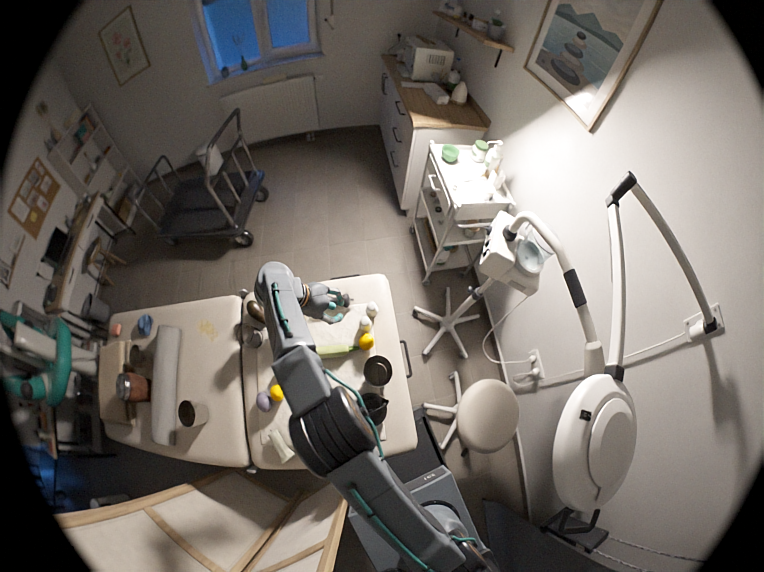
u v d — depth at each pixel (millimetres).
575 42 505
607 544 400
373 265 1811
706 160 211
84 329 817
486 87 1201
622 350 290
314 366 299
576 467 215
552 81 710
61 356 353
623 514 402
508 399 997
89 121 752
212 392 728
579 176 746
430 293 1764
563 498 211
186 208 1539
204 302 871
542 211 1015
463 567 238
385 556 382
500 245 727
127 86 897
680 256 290
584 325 447
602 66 449
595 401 254
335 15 1328
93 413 733
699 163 239
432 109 1309
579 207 782
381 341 899
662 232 320
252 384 771
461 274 1799
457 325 1682
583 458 216
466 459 1301
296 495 1036
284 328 338
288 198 2006
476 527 1082
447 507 446
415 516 246
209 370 760
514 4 693
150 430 534
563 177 835
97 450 606
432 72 1415
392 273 1799
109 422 484
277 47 1504
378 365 862
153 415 558
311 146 2330
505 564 852
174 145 1781
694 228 303
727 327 192
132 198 1741
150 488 795
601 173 634
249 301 833
